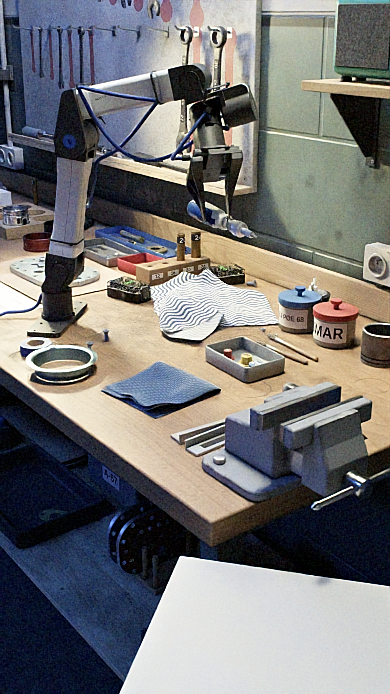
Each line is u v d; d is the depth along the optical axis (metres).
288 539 2.196
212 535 1.051
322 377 1.461
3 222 2.398
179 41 2.064
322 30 1.703
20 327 1.696
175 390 1.388
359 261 1.768
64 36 2.508
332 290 1.815
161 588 1.991
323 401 1.110
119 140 2.390
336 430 1.033
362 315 1.760
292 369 1.494
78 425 1.295
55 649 2.096
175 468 1.167
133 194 2.427
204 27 1.975
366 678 0.853
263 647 0.896
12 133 2.790
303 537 2.142
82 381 1.445
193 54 2.029
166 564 2.079
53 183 2.788
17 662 2.052
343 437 1.041
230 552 1.144
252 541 2.194
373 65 1.455
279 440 1.028
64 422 1.334
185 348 1.589
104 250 2.242
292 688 0.840
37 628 2.169
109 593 1.995
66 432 1.336
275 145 1.896
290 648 0.895
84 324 1.712
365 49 1.461
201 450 1.205
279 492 1.098
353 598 0.972
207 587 0.992
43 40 2.617
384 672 0.860
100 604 1.957
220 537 1.061
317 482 1.040
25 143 2.721
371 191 1.697
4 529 2.201
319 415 1.042
